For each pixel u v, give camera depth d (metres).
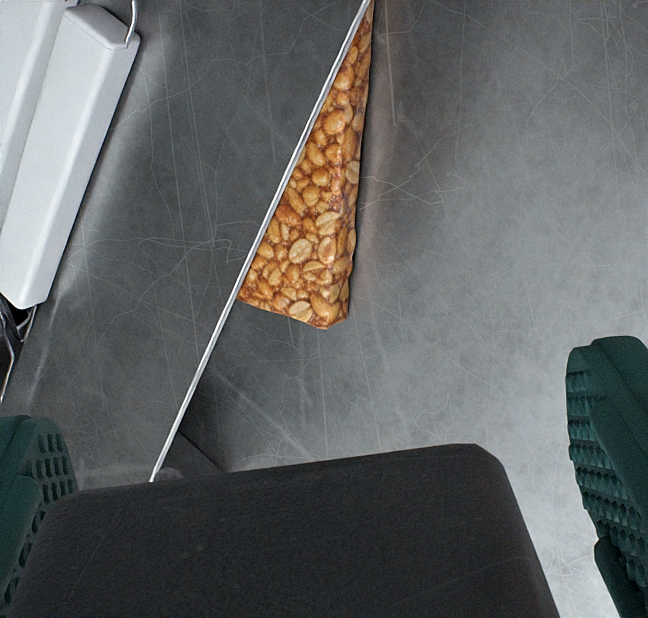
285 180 0.301
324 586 0.058
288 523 0.065
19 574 0.139
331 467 0.071
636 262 0.317
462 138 0.338
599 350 0.157
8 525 0.133
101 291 0.357
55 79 0.320
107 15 0.314
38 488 0.144
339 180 0.353
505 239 0.340
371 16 0.339
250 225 0.312
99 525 0.067
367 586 0.058
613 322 0.327
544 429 0.352
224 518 0.066
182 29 0.305
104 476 0.385
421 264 0.360
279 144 0.297
